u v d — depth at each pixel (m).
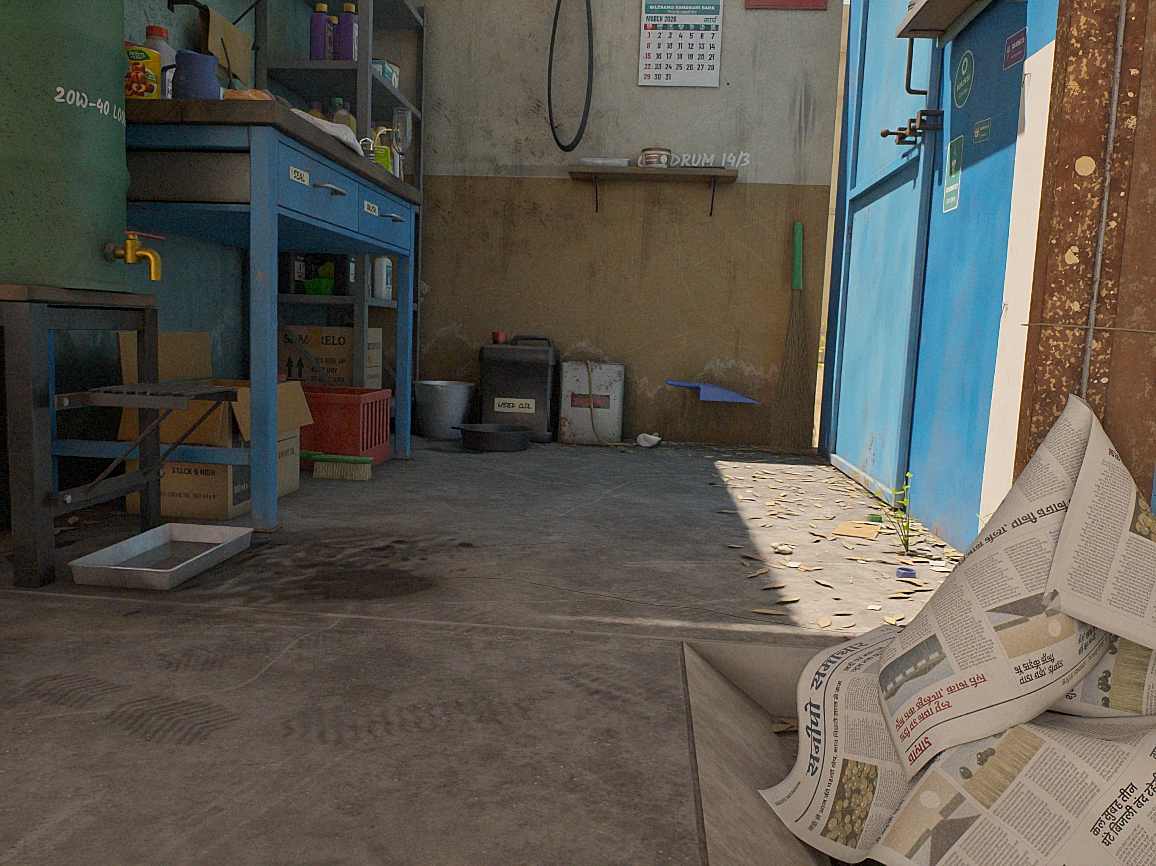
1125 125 0.875
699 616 1.343
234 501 1.872
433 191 3.472
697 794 0.826
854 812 0.871
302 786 0.805
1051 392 0.912
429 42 3.405
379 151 2.546
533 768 0.857
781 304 3.405
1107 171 0.875
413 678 1.063
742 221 3.381
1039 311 0.922
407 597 1.378
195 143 1.681
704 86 3.327
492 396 3.305
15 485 1.325
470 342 3.530
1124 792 0.729
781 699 1.233
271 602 1.325
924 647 0.850
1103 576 0.830
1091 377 0.906
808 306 3.397
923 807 0.749
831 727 0.944
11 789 0.775
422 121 3.397
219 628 1.205
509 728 0.941
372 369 3.084
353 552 1.633
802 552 1.773
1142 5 0.860
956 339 1.907
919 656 0.849
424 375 3.562
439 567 1.556
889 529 2.024
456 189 3.463
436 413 3.303
